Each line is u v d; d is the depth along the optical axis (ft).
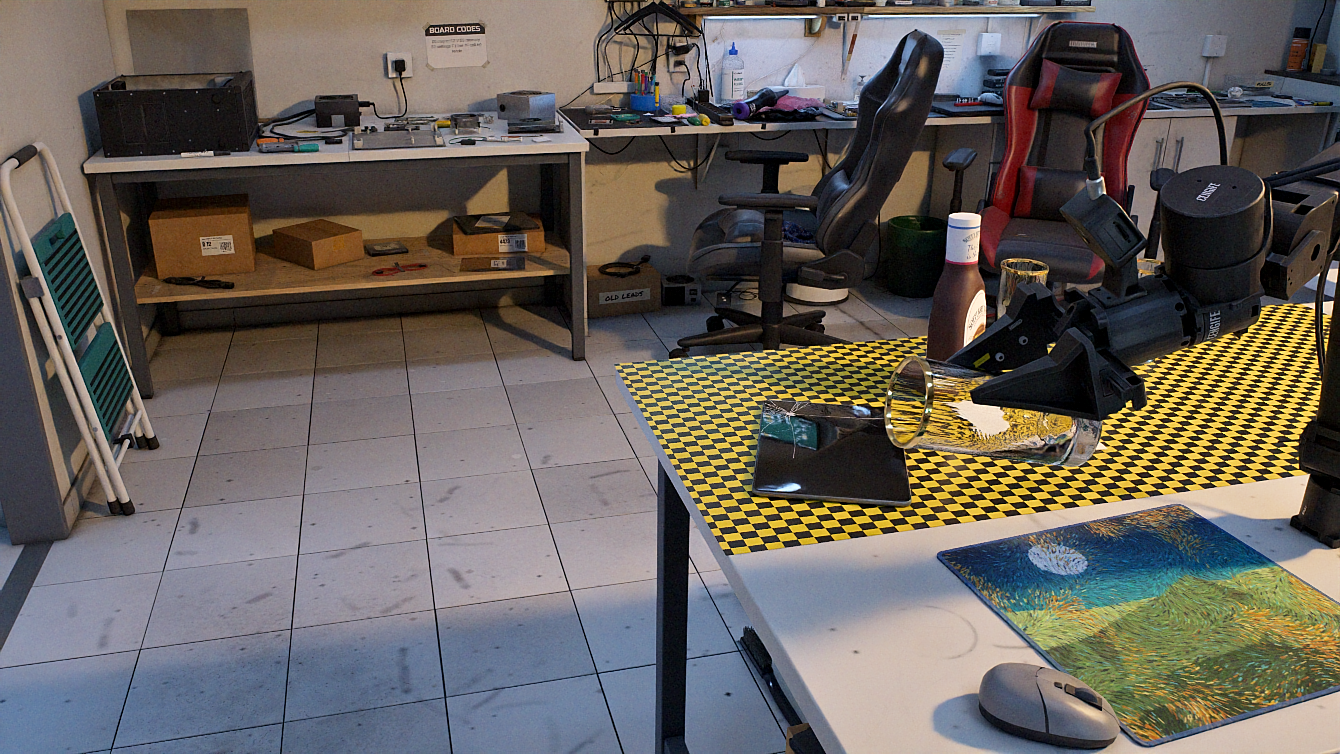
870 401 4.646
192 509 8.912
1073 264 11.339
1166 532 3.641
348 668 7.029
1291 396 4.740
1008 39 14.203
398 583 7.946
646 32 12.962
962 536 3.622
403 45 12.309
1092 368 2.266
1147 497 3.883
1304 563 3.480
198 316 12.838
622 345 12.511
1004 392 2.399
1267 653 3.028
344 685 6.870
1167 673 2.945
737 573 3.415
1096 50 12.219
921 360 2.439
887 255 14.978
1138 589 3.323
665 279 13.940
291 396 11.070
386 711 6.647
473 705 6.709
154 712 6.606
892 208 14.720
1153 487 3.948
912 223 14.536
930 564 3.461
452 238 13.035
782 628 3.137
